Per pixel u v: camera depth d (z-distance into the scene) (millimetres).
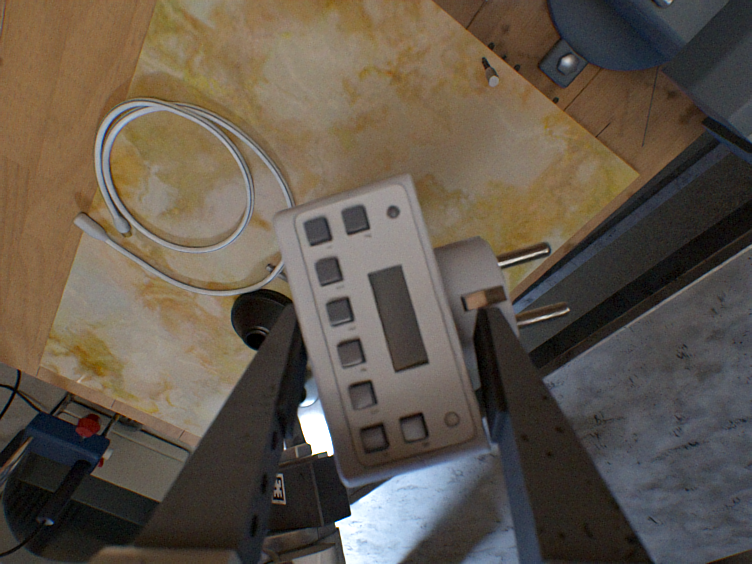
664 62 343
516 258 141
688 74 260
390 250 111
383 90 381
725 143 341
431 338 109
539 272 470
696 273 431
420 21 351
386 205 112
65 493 660
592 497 81
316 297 112
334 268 109
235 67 381
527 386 99
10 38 387
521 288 483
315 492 408
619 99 371
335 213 113
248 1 353
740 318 445
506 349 108
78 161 445
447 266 130
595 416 541
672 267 460
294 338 112
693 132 381
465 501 666
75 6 369
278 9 355
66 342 589
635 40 330
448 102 382
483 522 693
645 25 286
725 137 319
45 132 432
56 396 901
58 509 646
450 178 419
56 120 424
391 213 111
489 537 716
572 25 330
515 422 92
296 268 113
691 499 614
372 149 410
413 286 110
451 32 353
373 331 110
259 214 458
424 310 109
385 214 112
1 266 529
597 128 385
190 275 510
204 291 513
